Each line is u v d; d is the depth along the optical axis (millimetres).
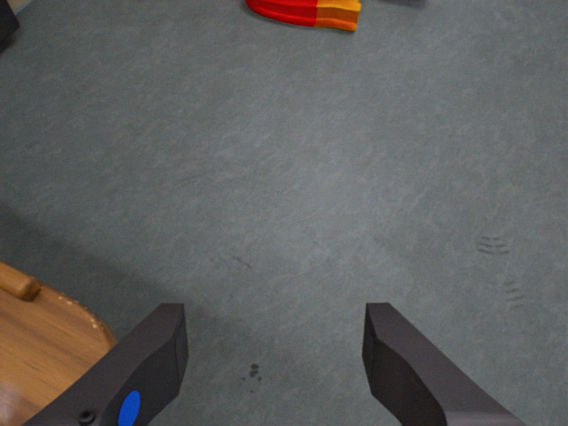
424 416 129
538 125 1309
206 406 892
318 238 1086
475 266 1079
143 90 1271
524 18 1539
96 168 1138
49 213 1069
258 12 1447
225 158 1179
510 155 1248
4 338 235
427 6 1534
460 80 1375
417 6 1531
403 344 142
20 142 1160
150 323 153
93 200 1094
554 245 1121
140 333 148
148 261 1029
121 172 1137
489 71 1403
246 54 1366
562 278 1079
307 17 1453
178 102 1259
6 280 234
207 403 895
